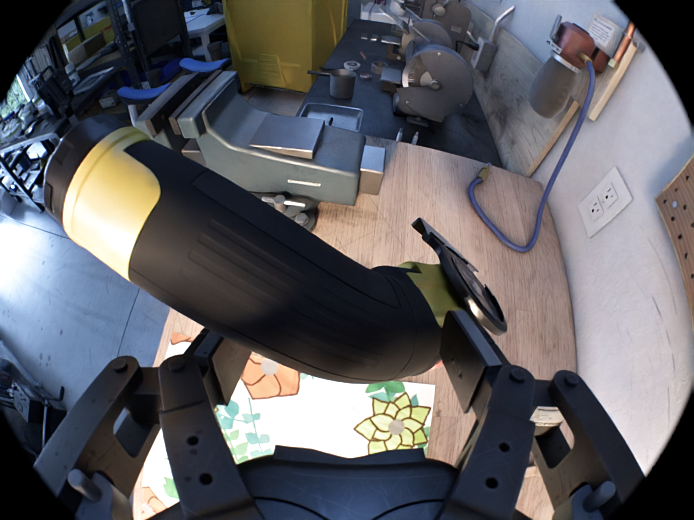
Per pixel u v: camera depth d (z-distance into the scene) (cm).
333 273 8.0
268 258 6.8
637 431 14.3
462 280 15.0
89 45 96.2
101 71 84.9
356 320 7.8
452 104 54.4
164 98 27.4
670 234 15.2
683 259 12.9
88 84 81.5
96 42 101.0
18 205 143.4
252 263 6.6
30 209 141.7
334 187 34.8
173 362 6.2
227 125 30.4
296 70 169.6
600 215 30.5
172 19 99.1
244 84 200.5
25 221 135.2
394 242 38.6
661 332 16.0
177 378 5.9
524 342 32.6
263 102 202.3
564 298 36.1
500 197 44.9
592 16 21.0
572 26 20.6
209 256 6.1
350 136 35.5
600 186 30.4
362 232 39.1
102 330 108.5
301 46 152.2
